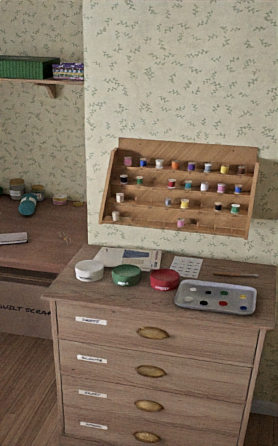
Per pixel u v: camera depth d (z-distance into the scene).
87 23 1.634
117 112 1.758
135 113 1.746
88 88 1.739
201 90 1.660
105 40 1.648
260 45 1.555
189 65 1.630
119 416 1.910
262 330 1.571
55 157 2.769
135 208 1.759
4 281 2.629
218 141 1.731
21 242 2.337
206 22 1.556
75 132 2.671
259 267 1.884
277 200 1.789
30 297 2.643
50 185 2.861
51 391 2.399
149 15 1.582
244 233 1.683
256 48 1.562
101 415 1.927
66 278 1.784
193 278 1.801
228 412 1.775
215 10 1.535
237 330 1.592
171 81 1.667
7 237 2.361
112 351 1.752
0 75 2.364
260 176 1.760
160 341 1.683
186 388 1.762
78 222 2.577
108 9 1.599
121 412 1.895
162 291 1.717
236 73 1.611
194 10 1.547
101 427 1.927
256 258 1.920
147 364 1.746
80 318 1.679
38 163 2.809
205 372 1.707
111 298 1.671
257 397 2.261
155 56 1.639
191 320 1.612
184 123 1.726
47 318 2.689
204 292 1.710
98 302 1.647
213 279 1.797
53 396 2.369
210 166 1.741
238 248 1.916
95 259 1.905
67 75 2.339
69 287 1.729
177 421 1.853
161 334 1.647
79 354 1.793
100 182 1.906
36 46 2.493
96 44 1.661
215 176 1.738
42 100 2.624
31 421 2.225
